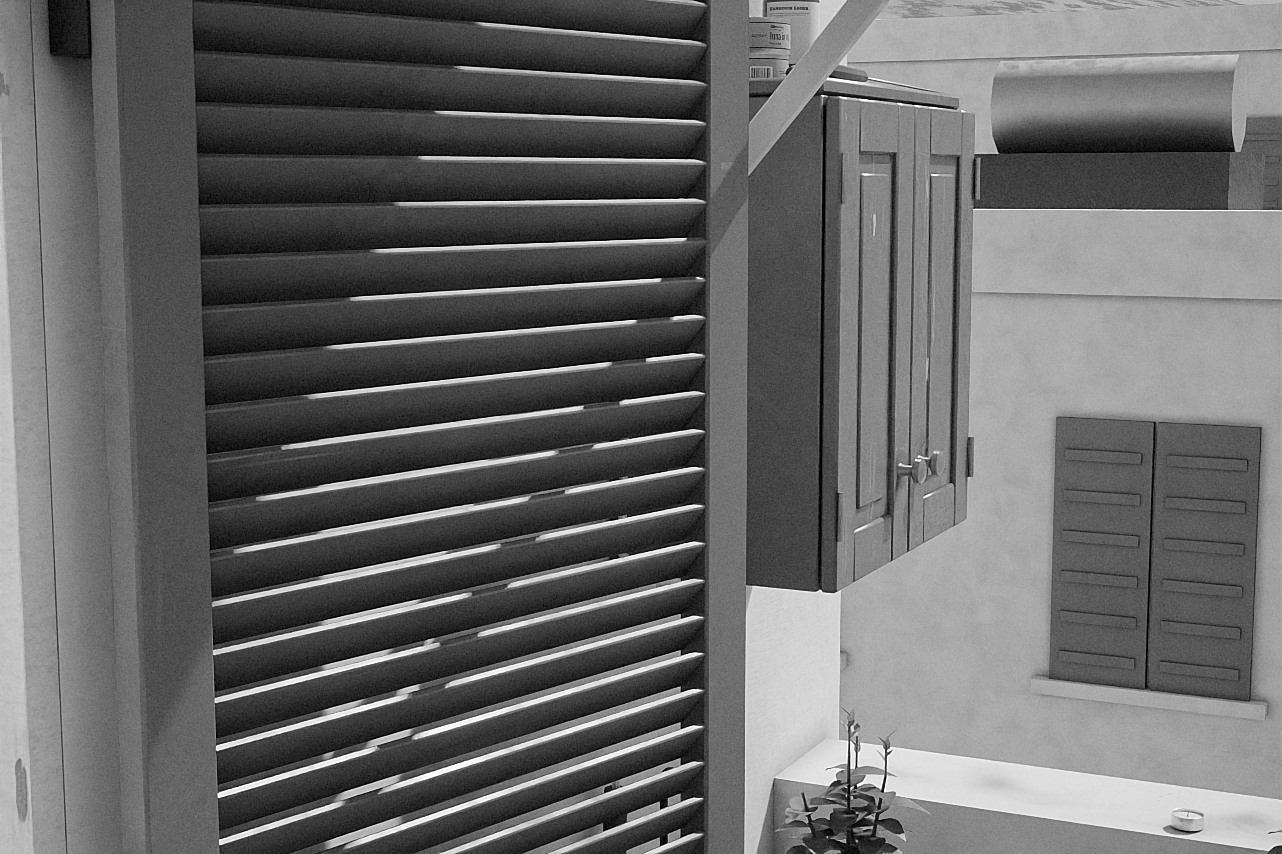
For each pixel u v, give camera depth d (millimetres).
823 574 1916
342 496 1375
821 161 1865
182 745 1280
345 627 1383
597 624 1615
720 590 1716
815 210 1873
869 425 1986
